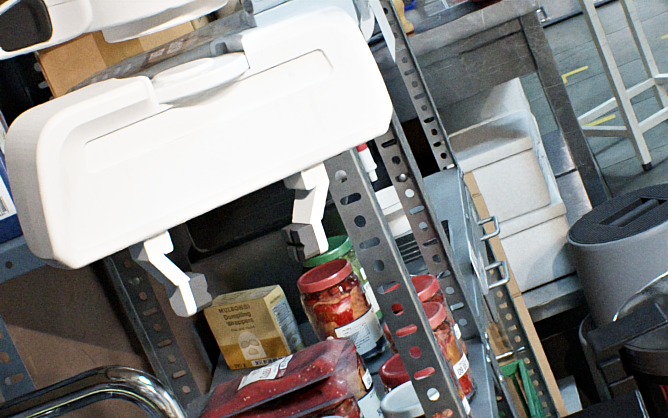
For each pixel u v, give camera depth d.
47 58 2.008
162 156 0.828
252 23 0.871
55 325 2.128
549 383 3.520
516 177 3.864
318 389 2.022
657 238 3.355
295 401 2.024
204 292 0.853
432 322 2.159
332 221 2.729
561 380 3.781
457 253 2.799
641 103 5.819
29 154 0.798
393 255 1.749
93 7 0.809
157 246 0.837
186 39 1.857
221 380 2.673
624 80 6.197
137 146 0.824
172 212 0.831
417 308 1.764
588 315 3.642
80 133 0.801
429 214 2.366
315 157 0.873
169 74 0.842
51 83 2.016
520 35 3.671
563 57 6.923
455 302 2.400
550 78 3.645
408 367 1.781
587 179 3.703
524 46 3.677
